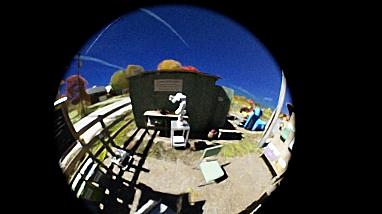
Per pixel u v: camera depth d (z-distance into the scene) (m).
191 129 2.556
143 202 0.641
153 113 2.081
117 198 0.519
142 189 0.878
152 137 2.340
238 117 5.026
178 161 1.578
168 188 0.977
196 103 2.025
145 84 1.817
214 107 2.306
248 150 1.579
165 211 0.402
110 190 0.592
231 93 1.768
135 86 1.848
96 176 0.471
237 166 1.196
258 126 2.627
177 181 1.121
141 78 1.708
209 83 1.641
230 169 1.187
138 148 1.840
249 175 0.798
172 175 1.244
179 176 1.226
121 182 0.867
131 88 1.882
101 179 0.555
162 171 1.316
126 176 1.033
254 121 2.499
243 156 1.418
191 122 2.399
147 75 1.661
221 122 2.455
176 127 1.583
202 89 1.772
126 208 0.417
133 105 2.221
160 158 1.630
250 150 1.546
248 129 3.016
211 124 2.678
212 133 2.126
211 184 0.979
